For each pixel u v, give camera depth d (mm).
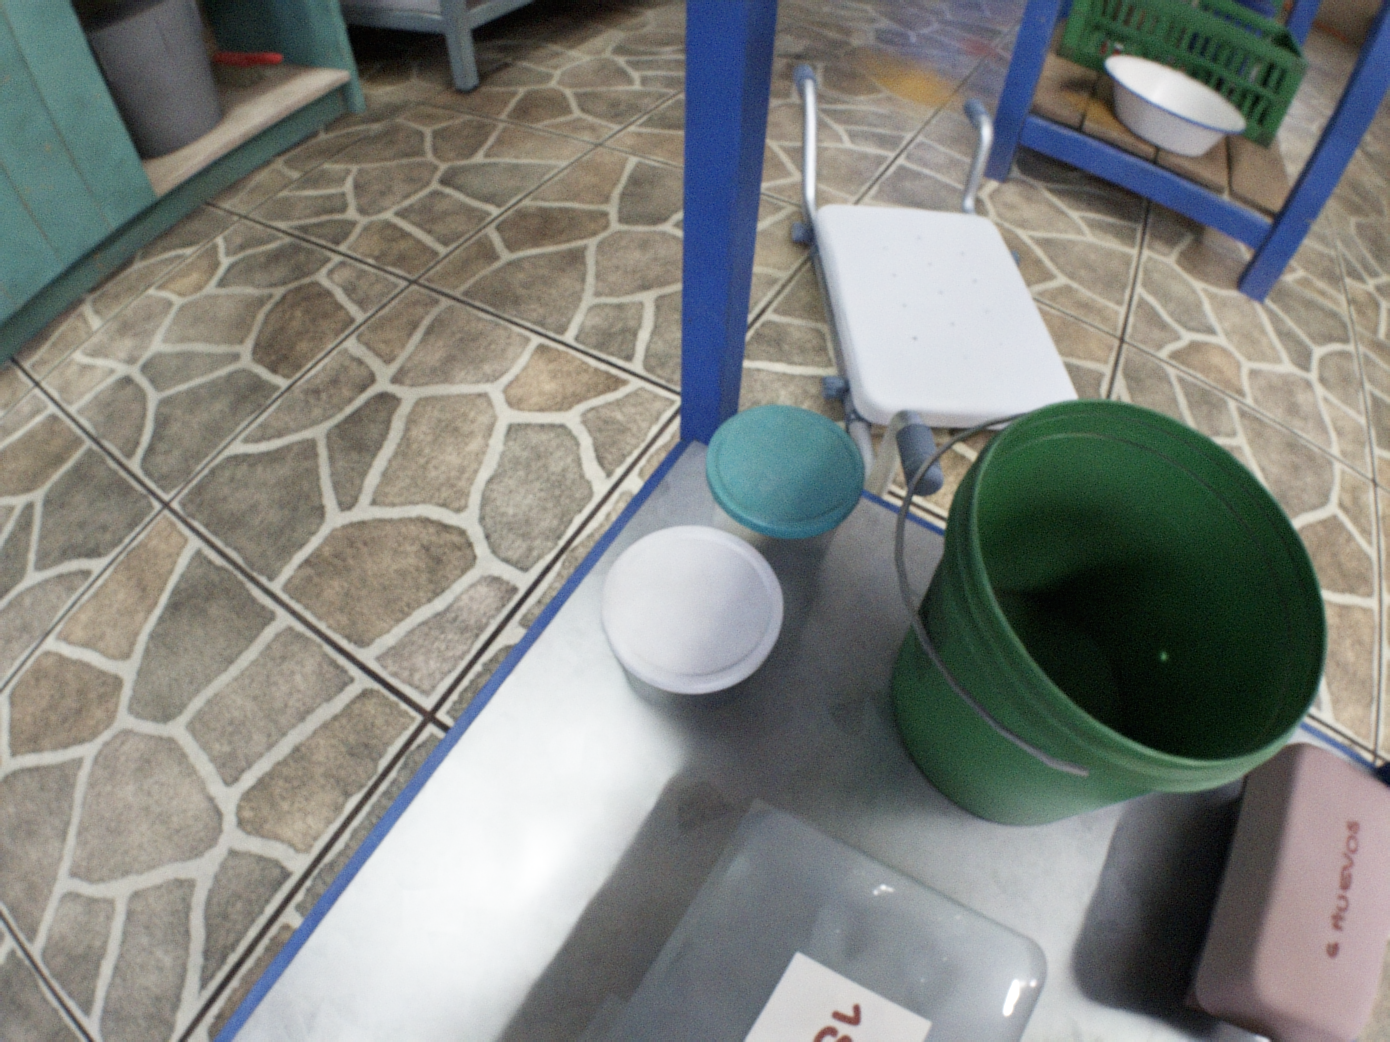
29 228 817
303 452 797
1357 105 658
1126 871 332
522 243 1004
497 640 672
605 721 385
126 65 895
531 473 776
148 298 981
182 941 510
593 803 361
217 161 1110
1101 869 334
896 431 630
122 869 538
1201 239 1073
